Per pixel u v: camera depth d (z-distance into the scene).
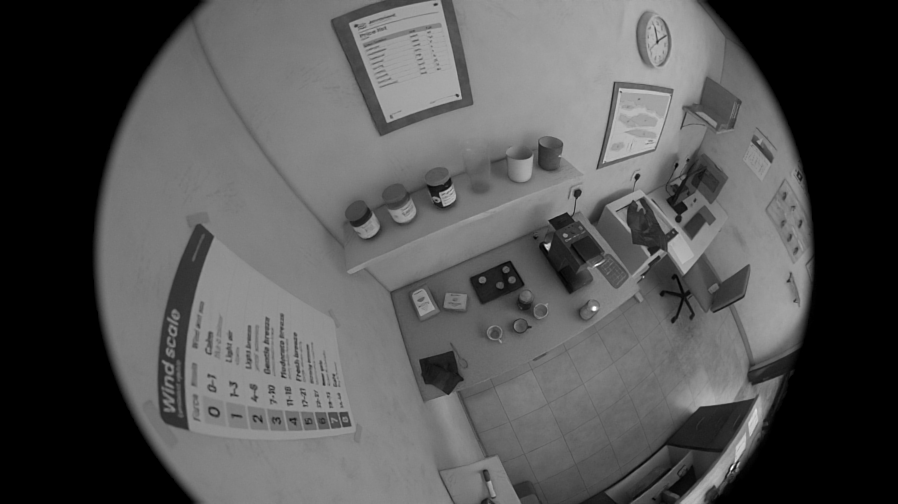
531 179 0.661
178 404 0.060
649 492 0.414
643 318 1.544
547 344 0.876
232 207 0.279
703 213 1.153
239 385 0.174
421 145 0.604
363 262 0.610
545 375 1.542
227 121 0.257
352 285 0.743
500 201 0.633
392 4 0.252
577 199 1.102
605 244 1.060
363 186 0.640
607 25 0.337
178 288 0.129
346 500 0.190
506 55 0.437
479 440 1.322
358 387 0.479
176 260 0.134
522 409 1.433
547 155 0.621
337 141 0.496
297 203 0.548
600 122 0.710
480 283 1.090
